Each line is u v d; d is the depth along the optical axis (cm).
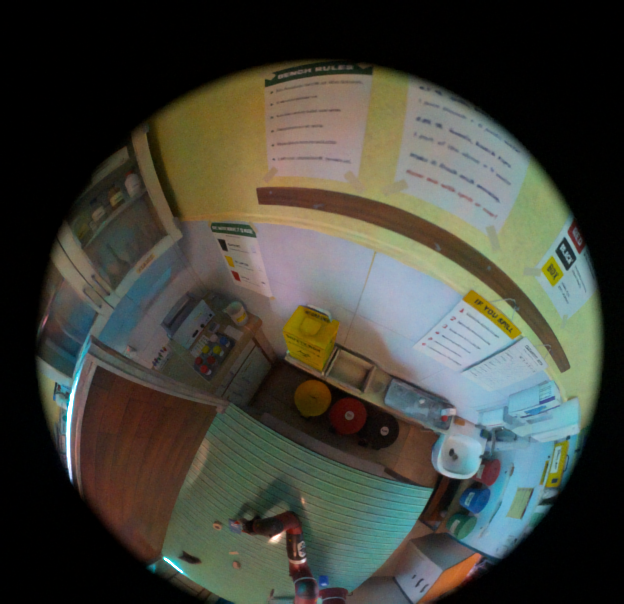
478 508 46.7
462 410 69.2
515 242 11.7
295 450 69.0
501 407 44.2
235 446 67.5
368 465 114.1
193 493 50.4
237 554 32.8
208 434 68.6
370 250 32.6
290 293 62.3
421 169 13.5
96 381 13.9
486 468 67.3
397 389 74.3
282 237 40.2
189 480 54.0
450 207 16.3
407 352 56.5
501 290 19.8
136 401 27.7
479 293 25.2
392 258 31.4
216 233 48.1
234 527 44.0
